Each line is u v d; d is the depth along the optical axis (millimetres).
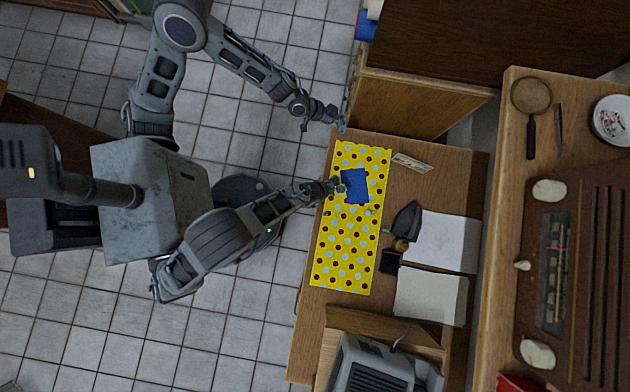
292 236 1698
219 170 1752
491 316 425
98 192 454
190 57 1857
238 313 1635
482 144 979
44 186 297
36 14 1895
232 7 1909
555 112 467
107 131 1784
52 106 1805
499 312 426
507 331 423
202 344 1611
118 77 1835
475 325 831
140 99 563
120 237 556
